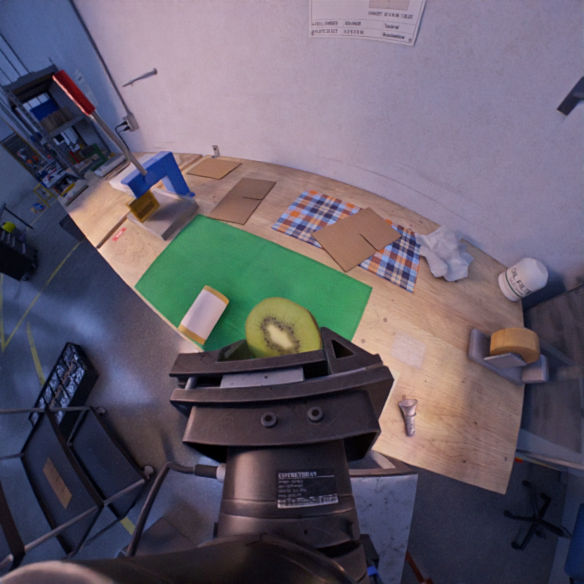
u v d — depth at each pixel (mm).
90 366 1139
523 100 160
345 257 489
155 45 363
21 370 1088
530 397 339
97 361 1204
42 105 701
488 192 361
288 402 70
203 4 234
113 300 1481
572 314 298
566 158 167
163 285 477
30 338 1279
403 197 569
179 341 1300
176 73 465
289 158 682
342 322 417
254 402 70
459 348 365
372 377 68
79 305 1472
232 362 90
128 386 1126
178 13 259
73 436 770
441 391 326
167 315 438
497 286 435
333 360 110
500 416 271
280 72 386
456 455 253
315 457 54
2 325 1361
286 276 472
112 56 414
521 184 279
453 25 137
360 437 84
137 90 578
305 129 539
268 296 452
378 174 554
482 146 288
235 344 132
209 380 94
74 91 172
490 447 243
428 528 594
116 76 516
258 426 62
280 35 286
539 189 252
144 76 498
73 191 952
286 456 53
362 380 68
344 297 443
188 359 96
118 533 571
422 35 178
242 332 415
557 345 399
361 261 482
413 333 395
